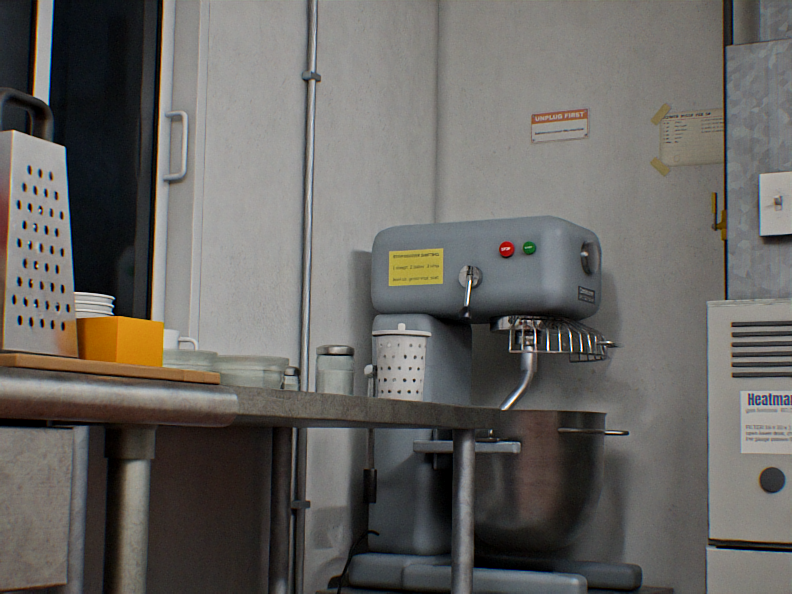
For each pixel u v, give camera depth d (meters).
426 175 3.433
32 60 2.270
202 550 2.579
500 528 2.826
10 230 1.221
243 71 2.751
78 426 1.609
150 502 2.451
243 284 2.726
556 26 3.364
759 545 2.445
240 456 2.696
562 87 3.340
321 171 2.998
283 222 2.859
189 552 2.545
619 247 3.229
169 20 2.644
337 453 3.015
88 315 2.112
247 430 2.720
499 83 3.423
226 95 2.697
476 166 3.430
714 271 3.116
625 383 3.189
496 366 3.348
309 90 2.942
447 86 3.492
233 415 1.383
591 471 2.841
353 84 3.132
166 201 2.616
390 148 3.275
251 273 2.751
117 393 1.227
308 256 2.904
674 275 3.159
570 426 2.810
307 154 2.928
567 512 2.809
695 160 3.163
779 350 2.447
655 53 3.236
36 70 2.270
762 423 2.448
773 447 2.434
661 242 3.182
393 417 2.206
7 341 1.203
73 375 1.193
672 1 3.229
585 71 3.316
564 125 3.325
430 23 3.482
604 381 3.213
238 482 2.688
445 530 2.993
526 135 3.373
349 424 2.320
